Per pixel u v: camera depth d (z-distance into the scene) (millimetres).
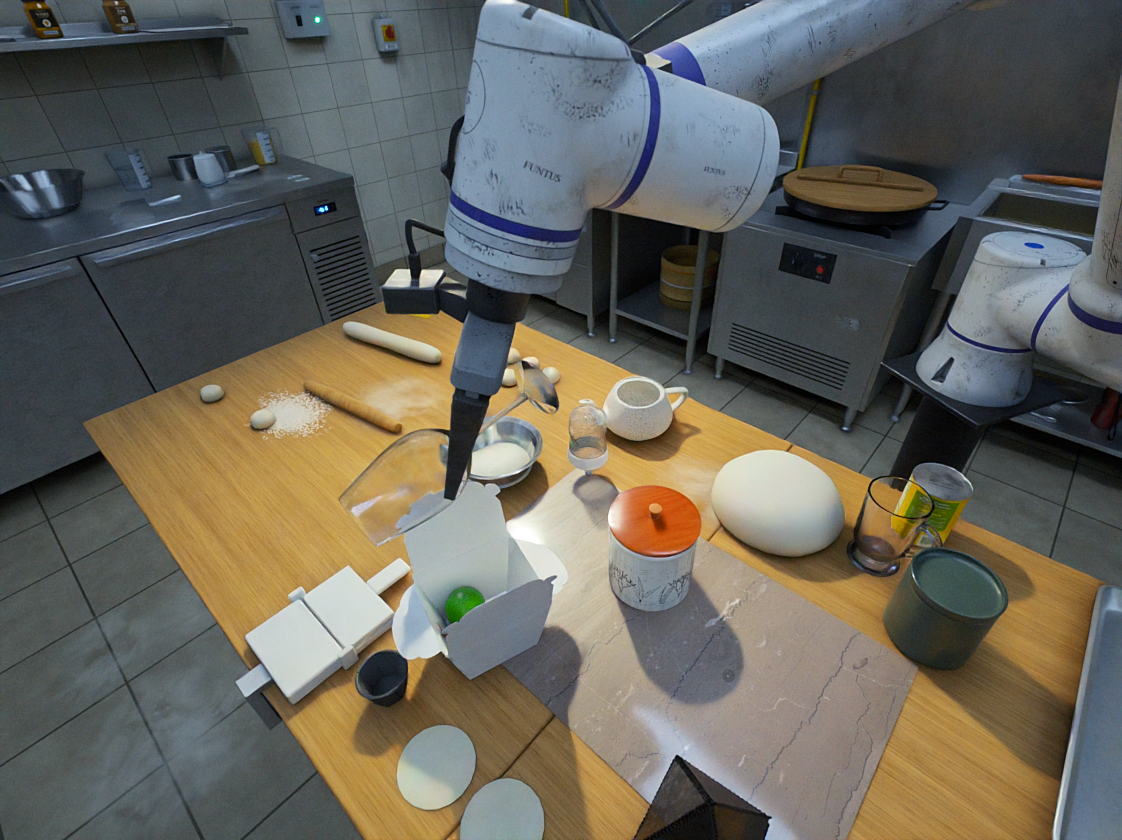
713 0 2520
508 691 678
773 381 2622
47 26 1981
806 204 2072
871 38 550
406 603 678
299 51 2731
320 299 2572
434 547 701
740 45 510
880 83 2251
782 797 583
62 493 2129
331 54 2841
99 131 2311
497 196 370
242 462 1017
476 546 733
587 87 340
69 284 1889
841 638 721
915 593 661
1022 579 788
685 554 702
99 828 1270
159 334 2143
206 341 2277
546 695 671
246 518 909
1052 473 2104
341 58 2883
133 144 2407
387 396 1172
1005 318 1002
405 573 797
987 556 820
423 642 636
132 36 2080
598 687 678
